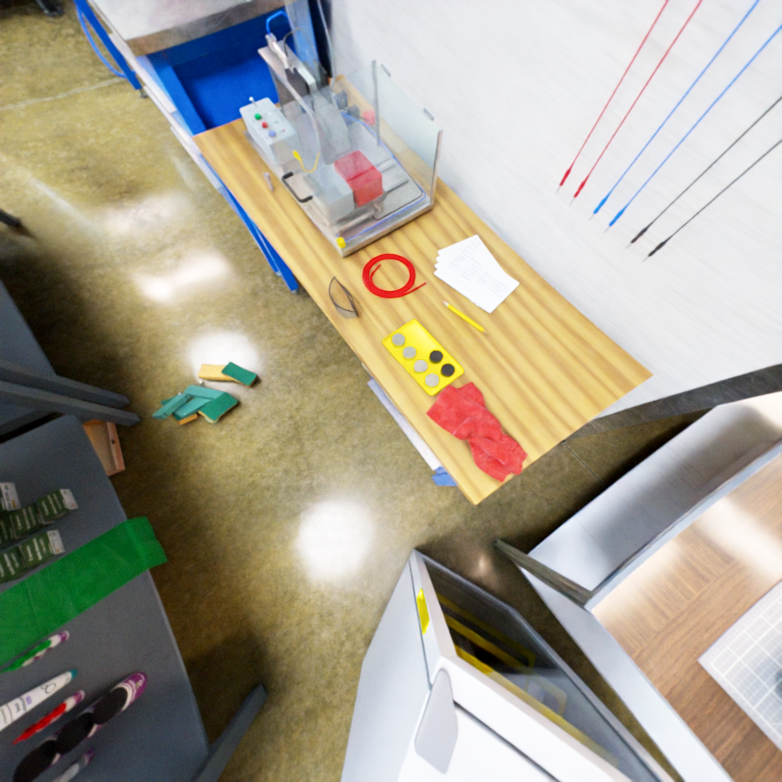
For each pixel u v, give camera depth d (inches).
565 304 34.09
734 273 24.21
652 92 22.62
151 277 70.29
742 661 25.44
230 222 75.47
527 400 30.56
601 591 27.33
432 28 33.03
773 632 26.05
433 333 32.98
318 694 47.20
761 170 20.86
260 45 43.28
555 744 19.61
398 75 39.61
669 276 27.30
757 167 20.91
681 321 28.59
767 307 24.01
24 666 42.02
